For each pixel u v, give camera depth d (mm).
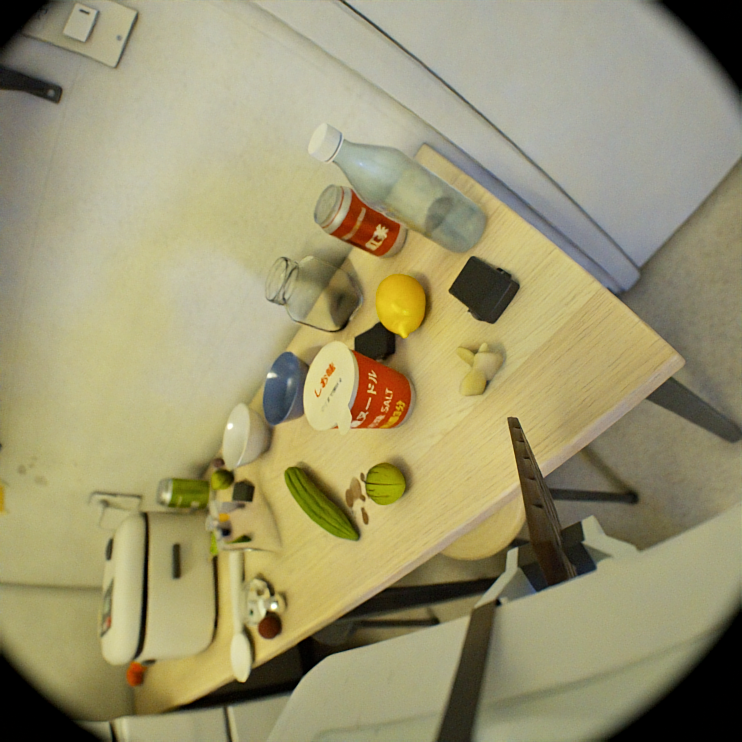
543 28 514
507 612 115
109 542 796
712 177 804
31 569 1136
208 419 880
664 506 795
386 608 736
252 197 578
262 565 668
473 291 423
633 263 942
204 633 722
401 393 457
